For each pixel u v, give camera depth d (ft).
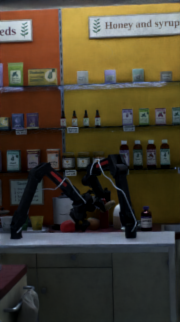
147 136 14.073
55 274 12.978
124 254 12.820
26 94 14.309
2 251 11.485
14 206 14.436
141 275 12.802
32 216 13.413
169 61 13.961
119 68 14.077
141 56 14.018
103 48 14.095
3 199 14.456
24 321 8.402
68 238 11.951
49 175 12.293
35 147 14.335
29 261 13.022
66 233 12.565
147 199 14.127
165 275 12.753
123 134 14.125
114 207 14.208
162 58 13.974
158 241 11.339
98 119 13.575
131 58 14.042
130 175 14.145
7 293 8.403
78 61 14.162
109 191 12.981
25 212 12.094
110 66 14.095
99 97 14.146
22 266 9.521
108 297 12.887
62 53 14.195
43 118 14.291
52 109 14.263
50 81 13.651
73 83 14.193
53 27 14.189
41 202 14.344
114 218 13.453
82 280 12.927
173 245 11.117
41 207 14.375
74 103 14.208
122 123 13.528
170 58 13.957
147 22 13.951
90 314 12.938
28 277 13.037
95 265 12.888
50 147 14.301
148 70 14.015
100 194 12.755
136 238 11.730
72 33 14.151
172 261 11.130
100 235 12.197
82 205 12.599
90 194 12.888
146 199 14.130
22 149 14.367
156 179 14.090
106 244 11.254
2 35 14.285
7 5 14.353
